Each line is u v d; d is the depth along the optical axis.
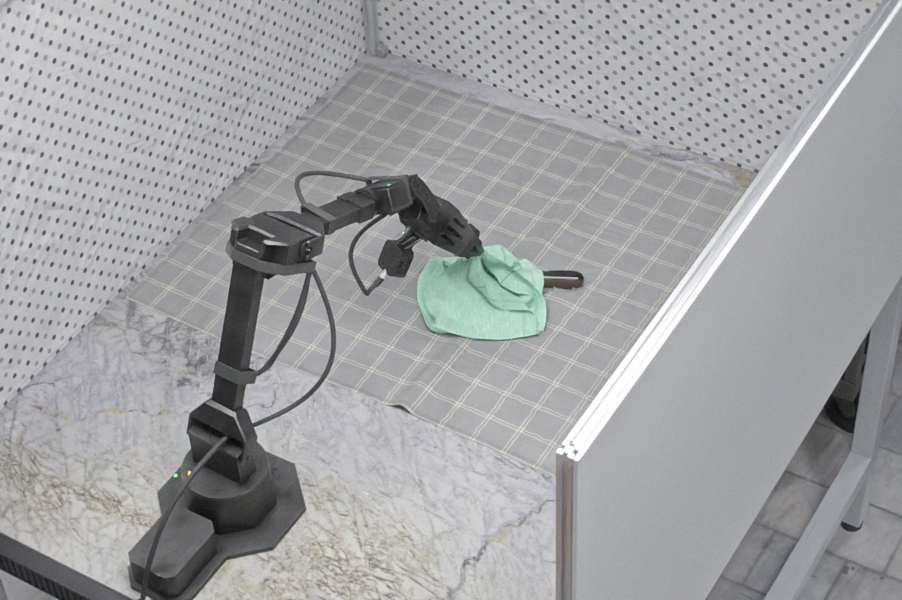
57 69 2.673
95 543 2.633
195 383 2.857
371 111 3.331
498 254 2.968
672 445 2.114
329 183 3.190
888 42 2.381
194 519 2.589
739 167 3.181
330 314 2.549
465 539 2.615
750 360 2.295
